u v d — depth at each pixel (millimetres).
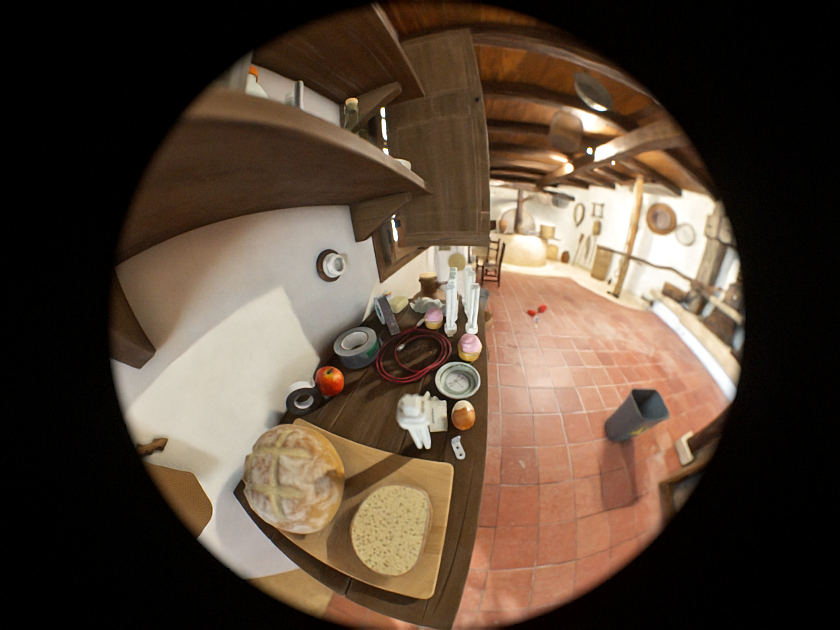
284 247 266
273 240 237
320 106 184
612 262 2810
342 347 401
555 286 2848
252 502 63
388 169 194
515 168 3217
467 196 508
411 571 59
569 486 464
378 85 184
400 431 260
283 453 126
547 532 292
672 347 861
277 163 83
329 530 94
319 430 237
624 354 1132
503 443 825
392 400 319
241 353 192
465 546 92
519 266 4080
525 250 3829
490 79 565
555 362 1308
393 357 429
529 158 2391
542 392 1082
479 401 301
